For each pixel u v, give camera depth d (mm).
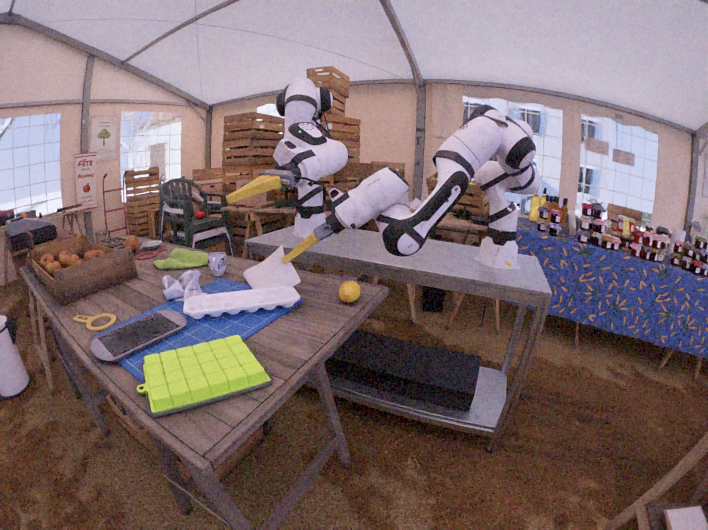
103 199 3368
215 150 5354
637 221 2483
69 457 806
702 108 1643
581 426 1167
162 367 446
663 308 1324
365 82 3876
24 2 1266
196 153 5226
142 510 724
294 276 833
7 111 1866
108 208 3806
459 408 1224
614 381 1447
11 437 725
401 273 1090
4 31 1347
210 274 953
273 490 953
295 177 703
